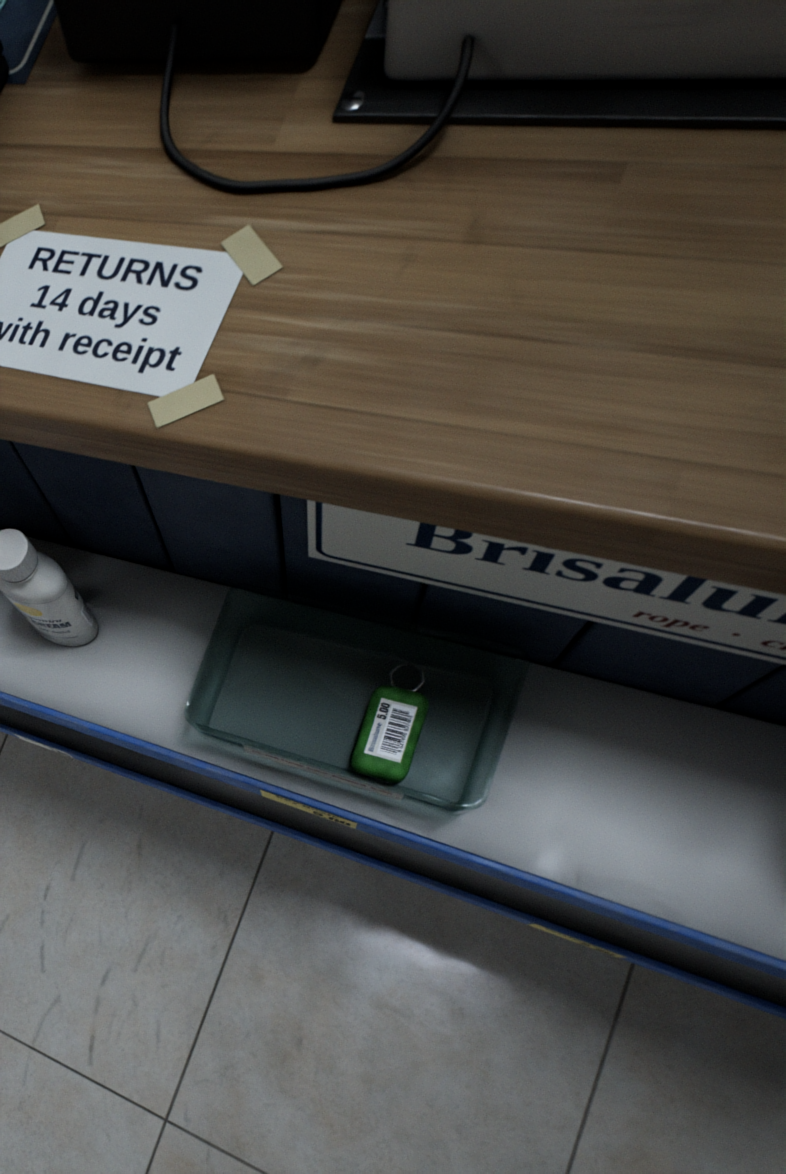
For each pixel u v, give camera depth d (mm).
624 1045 1024
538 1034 1056
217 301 422
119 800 1315
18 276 470
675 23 342
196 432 408
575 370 355
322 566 587
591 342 355
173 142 452
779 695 507
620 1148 1001
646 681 556
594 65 368
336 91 429
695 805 541
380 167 403
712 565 340
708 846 533
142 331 433
